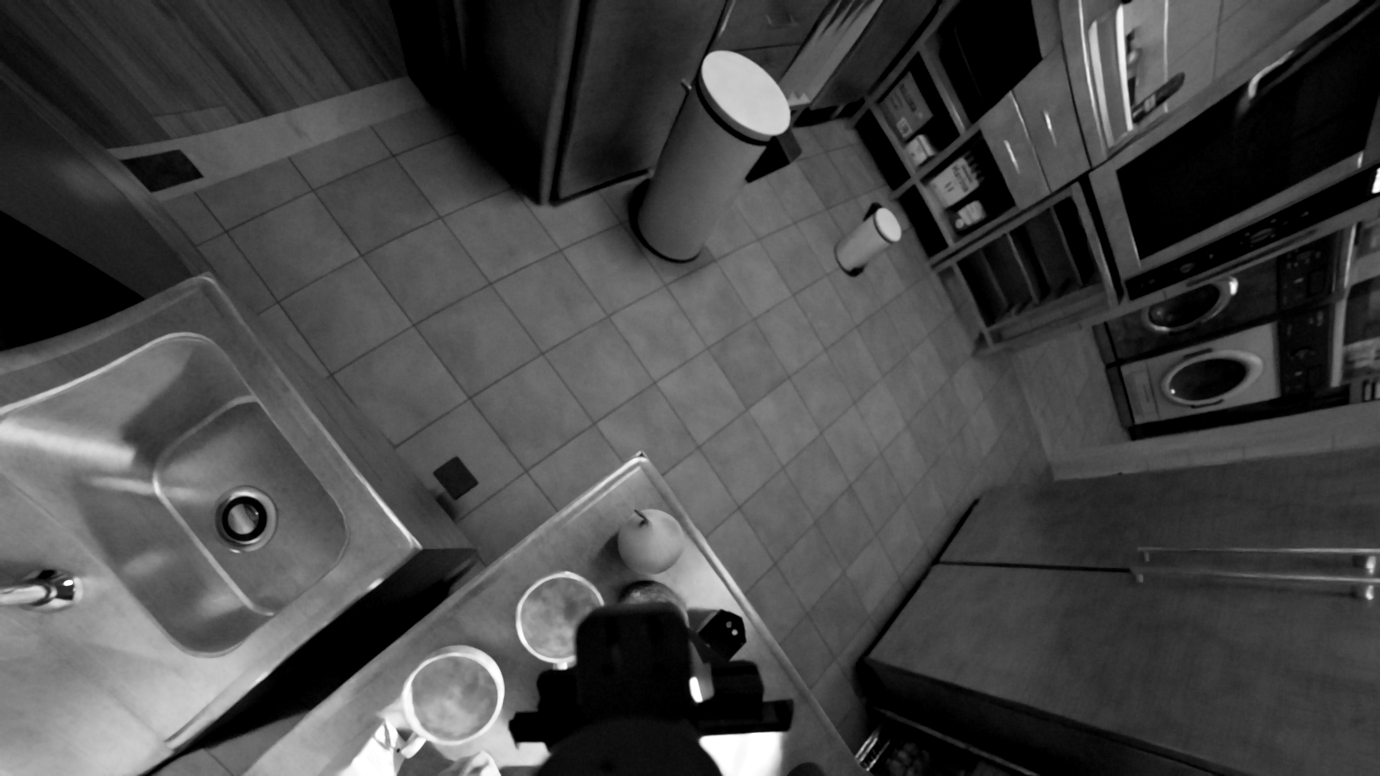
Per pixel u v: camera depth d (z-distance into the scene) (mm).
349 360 1051
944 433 2068
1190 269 1243
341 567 371
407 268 1098
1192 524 1076
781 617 1636
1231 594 870
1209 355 2594
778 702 222
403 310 1101
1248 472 1073
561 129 996
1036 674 1119
